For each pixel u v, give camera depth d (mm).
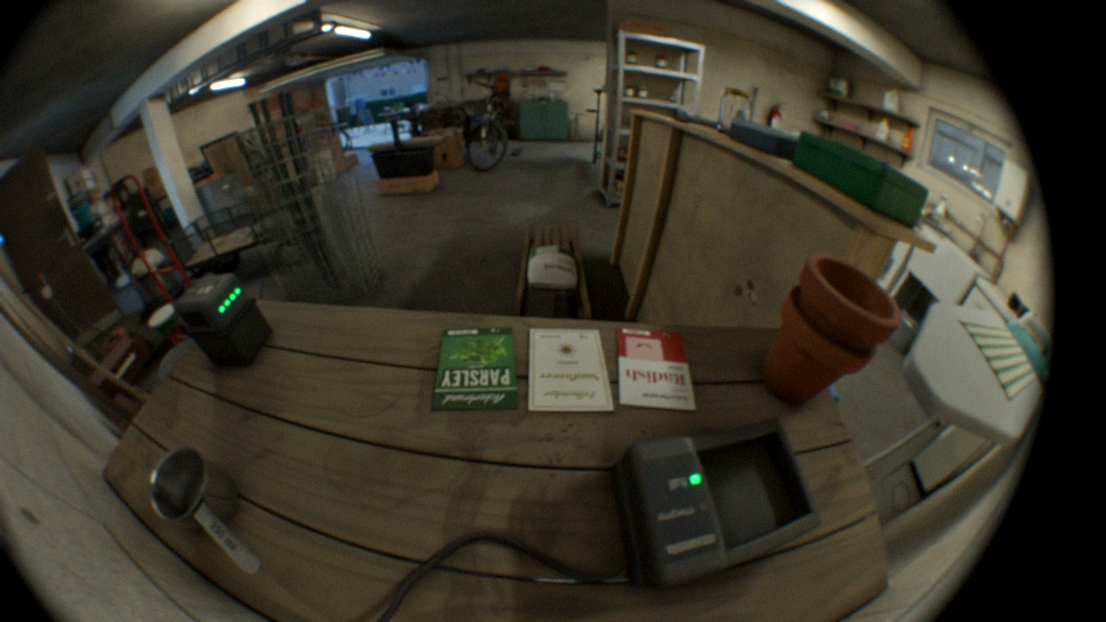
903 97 706
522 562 173
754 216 554
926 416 611
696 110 1954
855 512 125
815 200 357
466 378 314
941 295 641
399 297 1739
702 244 821
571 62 4735
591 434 257
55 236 934
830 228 329
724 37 1662
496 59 4886
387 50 3625
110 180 3003
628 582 150
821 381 201
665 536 133
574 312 1569
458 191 3204
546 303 1637
